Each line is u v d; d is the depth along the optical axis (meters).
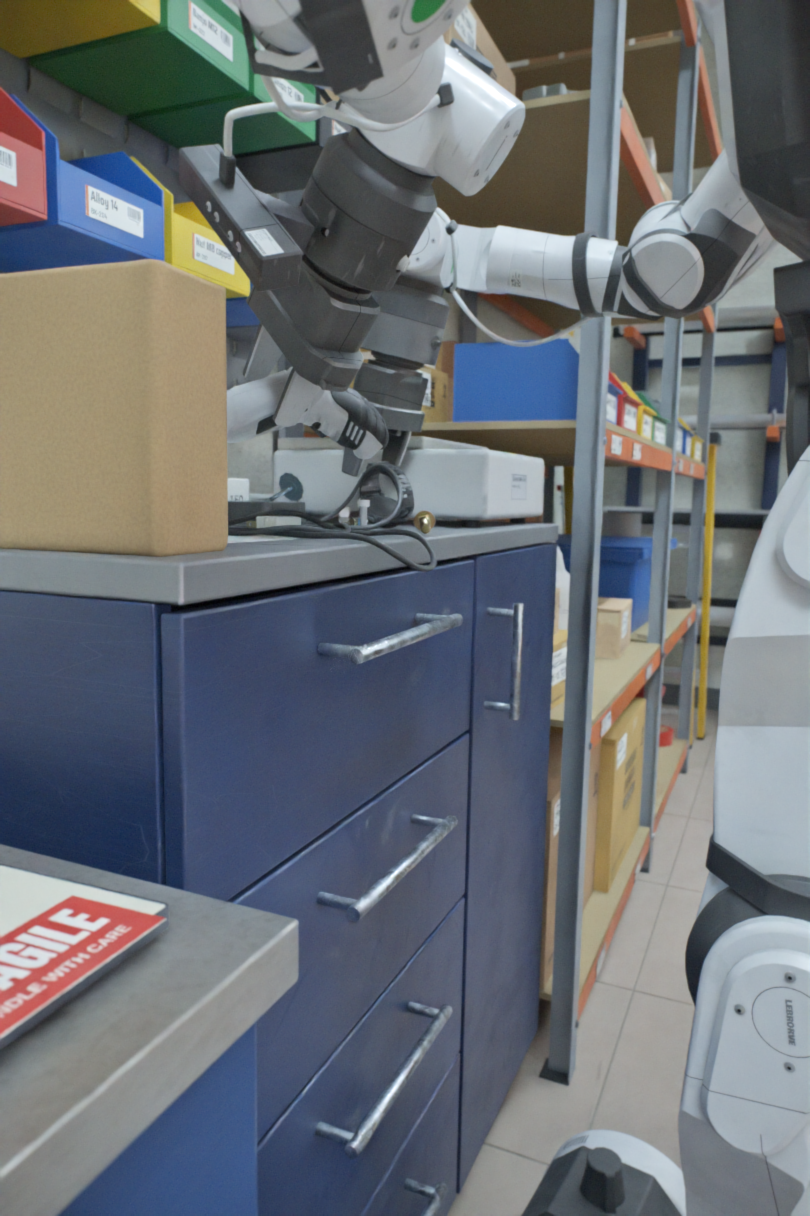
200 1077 0.355
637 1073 1.401
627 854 1.970
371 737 0.722
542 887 1.319
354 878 0.711
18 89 0.928
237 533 0.720
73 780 0.527
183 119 1.061
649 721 2.125
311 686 0.622
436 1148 0.952
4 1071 0.279
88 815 0.525
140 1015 0.310
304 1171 0.666
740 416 3.352
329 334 0.635
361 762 0.707
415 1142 0.889
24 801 0.547
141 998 0.320
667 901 1.999
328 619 0.639
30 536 0.541
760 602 0.514
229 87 0.973
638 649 1.991
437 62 0.474
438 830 0.777
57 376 0.519
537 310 2.642
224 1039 0.334
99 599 0.503
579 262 0.869
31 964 0.318
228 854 0.541
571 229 1.834
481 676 0.974
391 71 0.428
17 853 0.445
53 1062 0.284
